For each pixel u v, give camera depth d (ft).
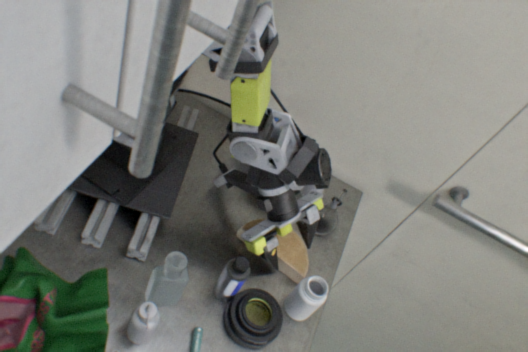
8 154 0.552
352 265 3.823
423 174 2.943
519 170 2.666
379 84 2.647
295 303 2.367
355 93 2.746
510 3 2.125
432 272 3.510
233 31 0.756
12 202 0.623
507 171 2.700
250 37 1.738
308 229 2.613
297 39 2.658
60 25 0.513
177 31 0.462
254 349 2.292
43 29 0.489
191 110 3.049
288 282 2.587
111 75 0.703
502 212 2.903
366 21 2.436
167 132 2.776
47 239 2.293
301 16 2.557
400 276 3.682
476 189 2.865
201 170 2.876
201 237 2.584
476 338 3.831
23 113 0.536
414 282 3.665
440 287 3.587
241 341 2.246
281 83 2.901
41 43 0.498
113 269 2.309
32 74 0.513
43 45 0.504
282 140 2.221
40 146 0.614
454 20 2.266
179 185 2.603
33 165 0.623
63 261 2.252
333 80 2.745
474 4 2.186
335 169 3.200
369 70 2.614
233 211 2.763
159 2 0.445
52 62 0.537
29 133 0.571
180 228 2.575
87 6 0.544
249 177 2.386
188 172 2.833
